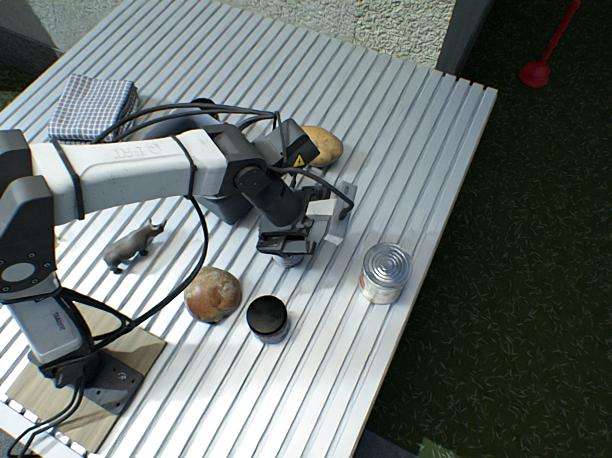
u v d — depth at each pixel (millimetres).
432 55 1069
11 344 729
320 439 642
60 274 780
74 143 888
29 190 333
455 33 1222
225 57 1046
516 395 1489
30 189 333
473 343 1578
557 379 1511
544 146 2005
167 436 654
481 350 1565
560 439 1420
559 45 2334
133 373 674
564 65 2259
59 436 651
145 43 1078
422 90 981
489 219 1825
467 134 920
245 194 567
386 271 677
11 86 2272
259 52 1052
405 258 685
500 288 1677
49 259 389
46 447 647
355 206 835
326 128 931
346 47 1053
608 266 1710
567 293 1661
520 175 1929
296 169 520
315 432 657
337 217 578
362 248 791
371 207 833
